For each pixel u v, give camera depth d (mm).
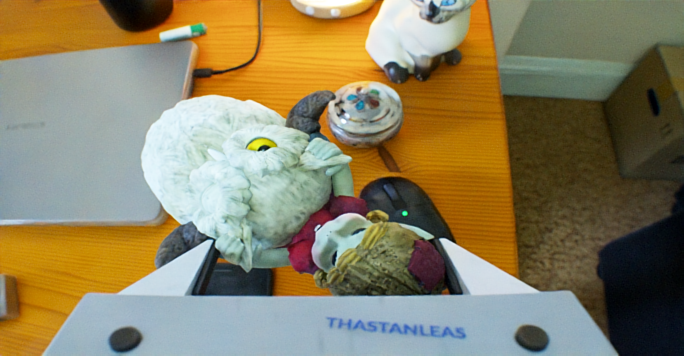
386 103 316
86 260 324
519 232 1031
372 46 379
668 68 881
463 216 311
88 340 74
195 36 430
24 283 319
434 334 75
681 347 584
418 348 72
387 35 356
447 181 326
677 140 847
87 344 73
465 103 360
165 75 387
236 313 81
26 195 338
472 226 307
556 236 1015
